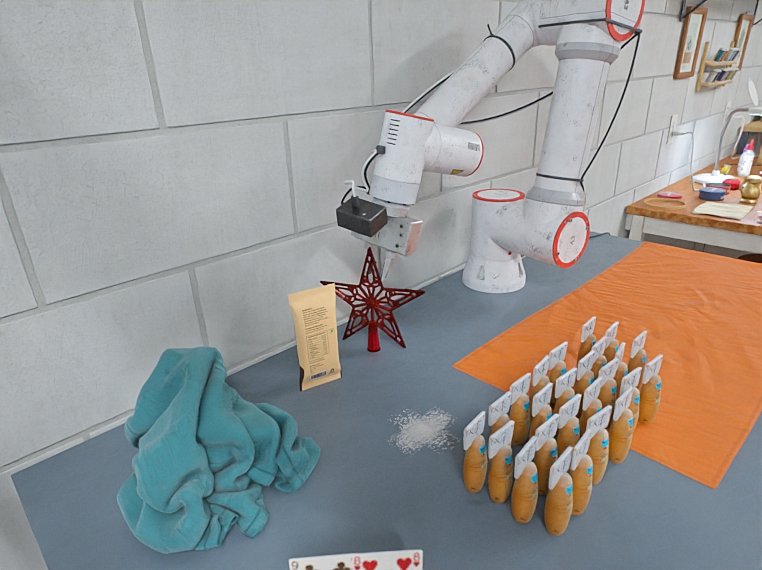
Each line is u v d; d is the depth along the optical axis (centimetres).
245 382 86.2
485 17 111.6
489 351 92.5
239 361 90.1
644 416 71.8
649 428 71.8
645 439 69.7
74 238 66.4
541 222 100.5
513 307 108.8
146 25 65.7
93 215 67.3
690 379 82.2
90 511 61.7
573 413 63.3
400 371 87.6
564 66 94.5
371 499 61.9
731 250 274.9
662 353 89.7
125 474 67.3
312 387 84.1
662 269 125.0
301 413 77.9
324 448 70.5
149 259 74.0
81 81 62.3
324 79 86.8
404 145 78.1
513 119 129.6
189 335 81.8
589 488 57.0
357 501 61.7
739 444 68.2
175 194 74.1
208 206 78.2
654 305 107.1
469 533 56.9
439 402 79.2
